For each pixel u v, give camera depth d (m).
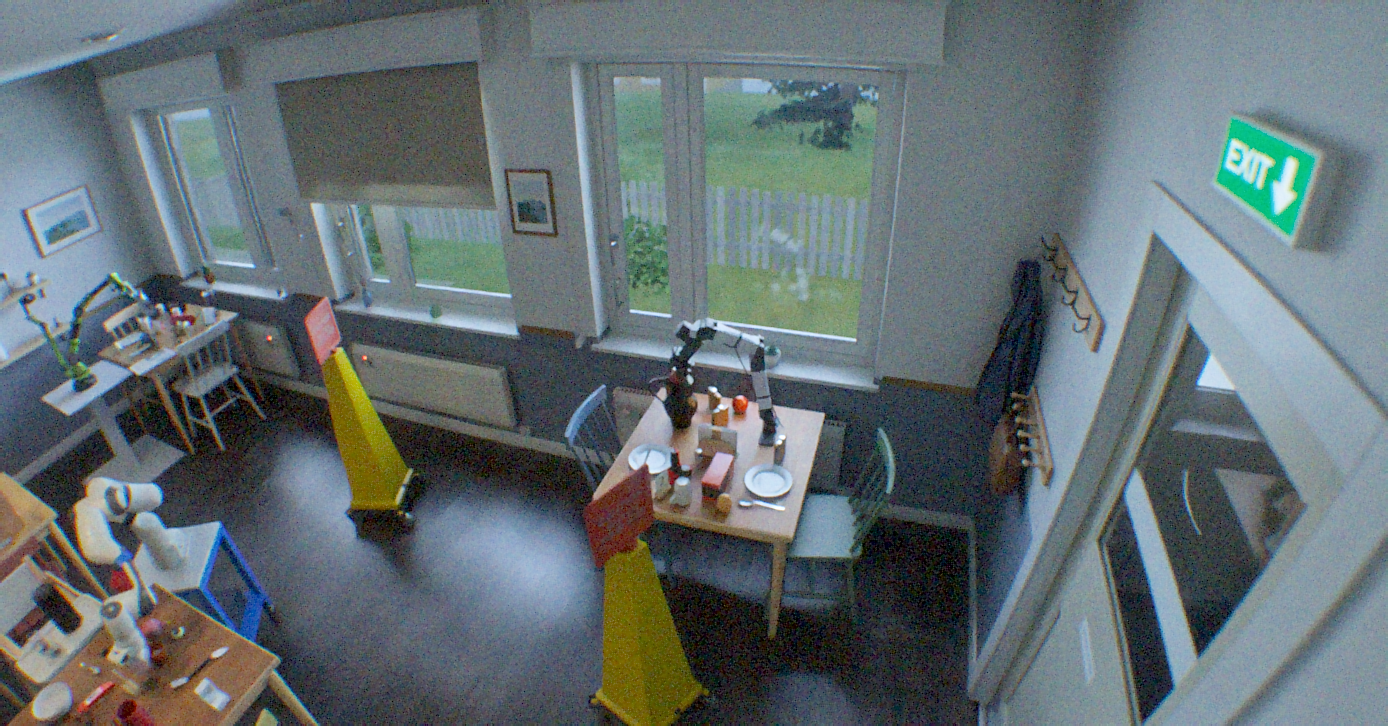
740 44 2.272
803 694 2.477
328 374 2.916
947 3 1.973
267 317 4.148
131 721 1.423
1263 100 0.867
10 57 1.470
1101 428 1.621
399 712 2.354
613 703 2.305
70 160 3.491
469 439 3.981
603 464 2.965
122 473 3.538
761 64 2.557
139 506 1.964
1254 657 0.701
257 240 4.005
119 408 4.151
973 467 3.044
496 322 3.565
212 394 4.372
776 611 2.610
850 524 2.724
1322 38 0.686
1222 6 0.995
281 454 3.810
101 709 1.499
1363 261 0.615
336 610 2.789
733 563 3.118
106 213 3.857
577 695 2.481
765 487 2.530
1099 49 1.827
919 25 2.053
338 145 3.133
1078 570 1.732
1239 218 0.954
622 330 3.436
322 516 3.343
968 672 2.502
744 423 2.903
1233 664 0.747
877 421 3.074
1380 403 0.563
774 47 2.240
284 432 4.015
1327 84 0.685
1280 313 0.791
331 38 2.728
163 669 1.673
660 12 2.288
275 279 4.140
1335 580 0.576
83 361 3.821
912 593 2.906
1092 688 1.414
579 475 3.695
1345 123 0.649
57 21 1.048
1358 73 0.612
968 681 2.453
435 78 2.774
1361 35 0.598
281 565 3.007
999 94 2.182
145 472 3.563
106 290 3.953
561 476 3.687
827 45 2.185
